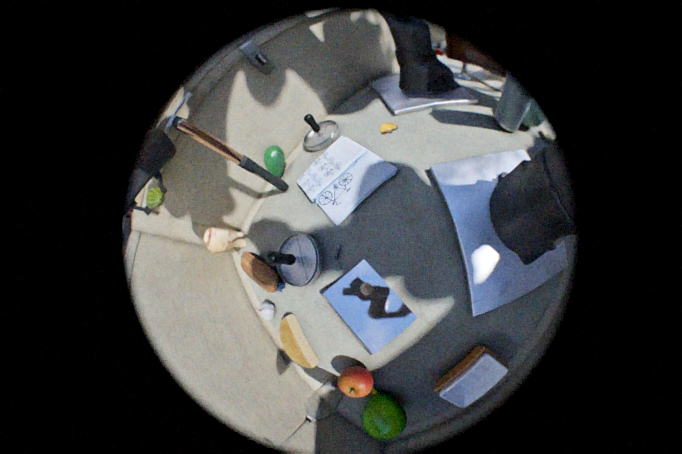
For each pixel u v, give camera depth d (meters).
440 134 0.260
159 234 0.204
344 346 0.250
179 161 0.179
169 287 0.170
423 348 0.197
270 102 0.268
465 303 0.189
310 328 0.286
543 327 0.088
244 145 0.308
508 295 0.145
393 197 0.277
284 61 0.189
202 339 0.166
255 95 0.224
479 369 0.123
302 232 0.342
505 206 0.146
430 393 0.158
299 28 0.114
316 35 0.155
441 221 0.234
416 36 0.112
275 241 0.374
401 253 0.251
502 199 0.153
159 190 0.093
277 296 0.337
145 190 0.116
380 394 0.178
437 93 0.261
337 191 0.319
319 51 0.209
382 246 0.267
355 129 0.354
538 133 0.128
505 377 0.096
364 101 0.375
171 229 0.239
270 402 0.153
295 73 0.239
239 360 0.199
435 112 0.273
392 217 0.270
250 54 0.115
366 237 0.281
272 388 0.190
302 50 0.184
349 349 0.245
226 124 0.227
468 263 0.190
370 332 0.220
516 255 0.151
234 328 0.262
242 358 0.210
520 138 0.165
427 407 0.145
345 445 0.107
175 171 0.183
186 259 0.271
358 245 0.284
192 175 0.233
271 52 0.147
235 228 0.455
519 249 0.139
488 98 0.207
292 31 0.115
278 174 0.397
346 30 0.166
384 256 0.262
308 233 0.335
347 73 0.322
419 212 0.252
